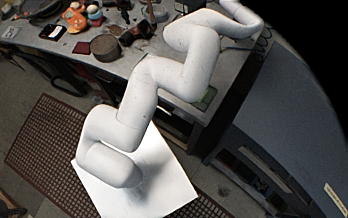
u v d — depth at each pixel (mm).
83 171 922
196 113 684
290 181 626
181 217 1592
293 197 711
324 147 510
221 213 1508
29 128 1870
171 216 1612
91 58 761
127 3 650
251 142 642
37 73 1807
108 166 570
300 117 532
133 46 710
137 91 440
